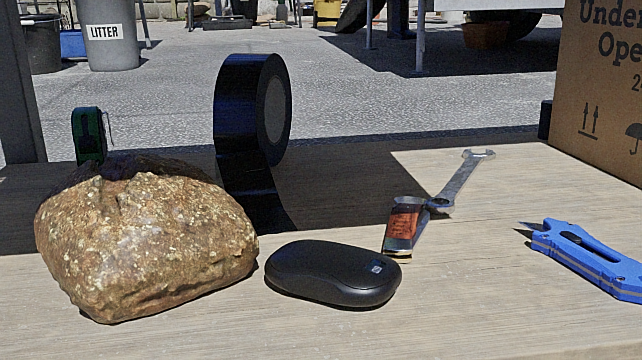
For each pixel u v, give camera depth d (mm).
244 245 403
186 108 1964
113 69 2821
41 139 741
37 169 692
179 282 374
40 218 402
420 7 2472
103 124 693
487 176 633
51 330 368
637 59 576
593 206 545
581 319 367
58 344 353
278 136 694
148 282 362
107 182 398
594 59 641
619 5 595
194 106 1993
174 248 372
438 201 551
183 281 376
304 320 373
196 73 2720
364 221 523
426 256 455
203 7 5807
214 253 387
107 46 2773
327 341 350
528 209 541
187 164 442
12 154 714
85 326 371
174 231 374
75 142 665
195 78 2578
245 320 374
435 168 664
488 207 548
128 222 367
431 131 1600
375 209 550
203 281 387
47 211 394
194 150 1469
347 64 2900
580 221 513
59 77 2692
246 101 606
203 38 4425
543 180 617
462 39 3943
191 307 390
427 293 401
